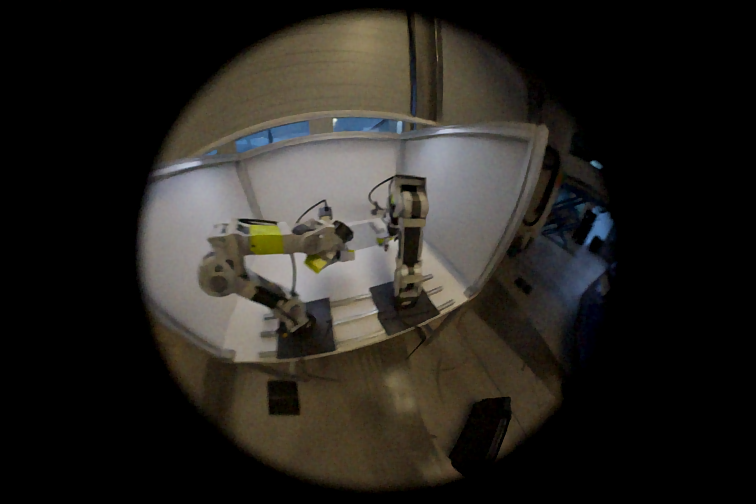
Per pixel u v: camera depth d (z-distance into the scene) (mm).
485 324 1077
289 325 298
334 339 369
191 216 245
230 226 159
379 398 688
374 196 1004
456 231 597
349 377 812
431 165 635
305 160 702
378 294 499
